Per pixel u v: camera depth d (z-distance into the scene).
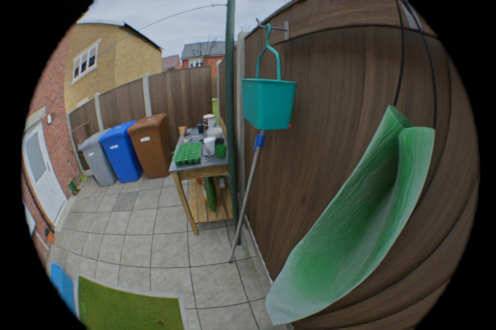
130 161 2.053
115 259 1.023
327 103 0.332
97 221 1.381
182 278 1.088
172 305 0.803
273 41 0.398
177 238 1.485
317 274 0.199
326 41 0.249
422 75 0.072
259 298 0.982
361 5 0.075
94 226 1.285
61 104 1.010
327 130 0.344
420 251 0.100
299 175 0.513
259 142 0.719
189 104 2.595
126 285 0.813
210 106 2.742
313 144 0.420
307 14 0.205
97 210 1.556
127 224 1.508
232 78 0.698
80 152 2.015
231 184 1.047
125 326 0.365
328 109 0.335
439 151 0.084
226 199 1.761
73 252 0.712
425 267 0.069
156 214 1.746
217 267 1.246
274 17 0.400
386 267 0.170
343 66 0.236
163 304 0.790
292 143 0.532
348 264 0.152
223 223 1.726
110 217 1.525
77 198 1.624
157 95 2.293
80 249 0.842
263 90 0.325
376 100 0.190
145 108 2.329
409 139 0.067
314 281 0.196
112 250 1.105
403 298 0.084
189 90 2.455
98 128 2.043
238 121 1.172
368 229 0.143
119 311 0.492
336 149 0.332
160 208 1.843
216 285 1.079
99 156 1.739
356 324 0.176
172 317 0.700
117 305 0.544
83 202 1.594
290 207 0.604
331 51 0.253
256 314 0.841
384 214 0.107
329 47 0.252
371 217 0.145
